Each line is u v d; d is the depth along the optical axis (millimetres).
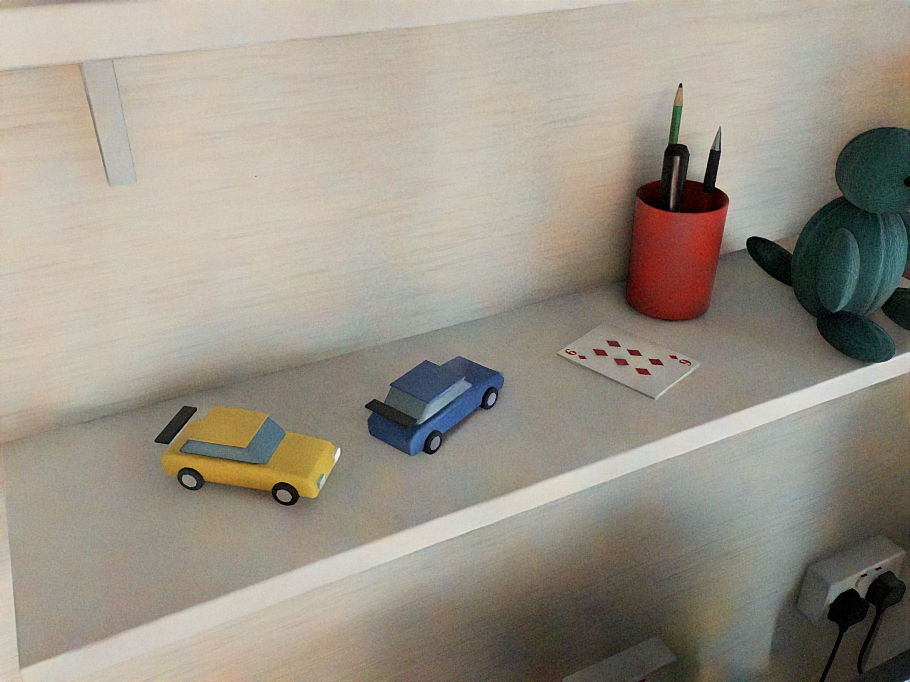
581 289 747
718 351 664
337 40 547
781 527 1108
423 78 586
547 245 706
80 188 519
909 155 601
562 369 644
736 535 1067
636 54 656
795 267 682
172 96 518
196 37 321
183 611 454
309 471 515
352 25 346
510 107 628
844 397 1027
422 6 355
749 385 626
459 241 664
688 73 687
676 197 654
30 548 493
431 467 550
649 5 640
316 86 555
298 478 510
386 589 819
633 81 667
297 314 629
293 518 511
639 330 692
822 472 1089
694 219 653
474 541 844
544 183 674
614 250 743
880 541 1234
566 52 627
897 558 1217
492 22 589
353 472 546
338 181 593
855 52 761
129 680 725
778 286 753
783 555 1147
